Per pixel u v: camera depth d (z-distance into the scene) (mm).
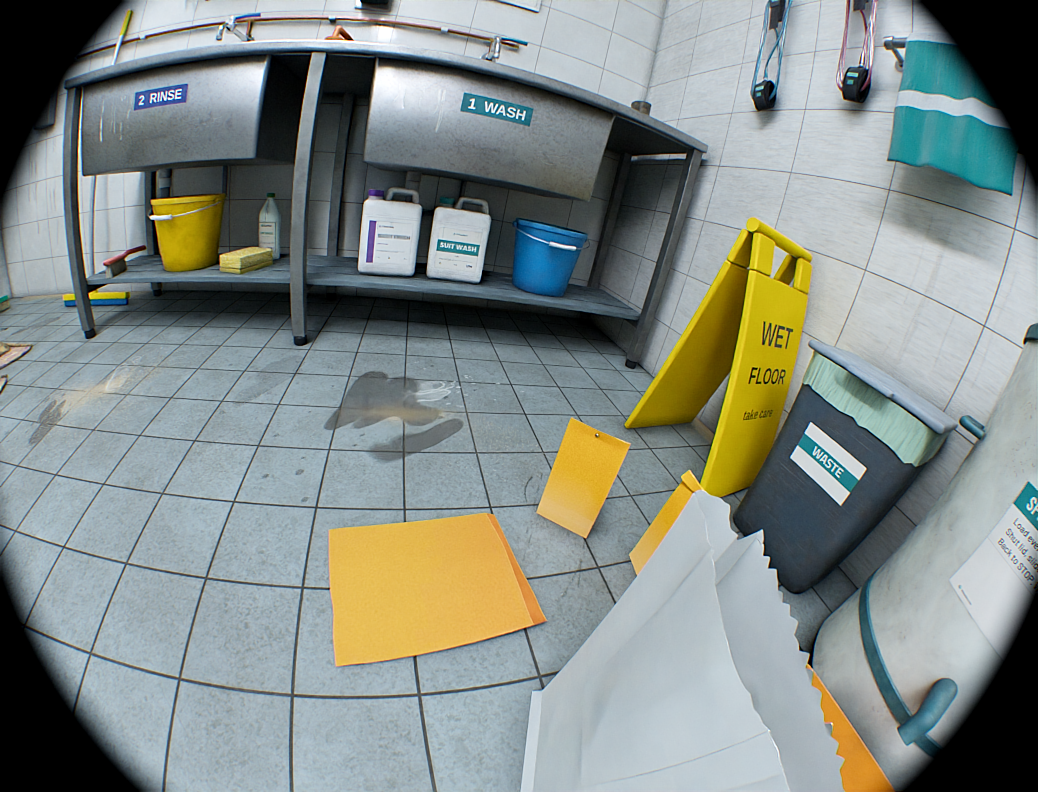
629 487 736
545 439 833
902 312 490
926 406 361
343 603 393
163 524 378
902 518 462
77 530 282
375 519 533
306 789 186
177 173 935
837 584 536
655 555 198
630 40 1141
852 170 550
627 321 1370
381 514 545
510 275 1436
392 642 366
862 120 486
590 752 162
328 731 251
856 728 212
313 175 1158
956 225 344
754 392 680
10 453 277
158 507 397
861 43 404
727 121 901
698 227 1088
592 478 557
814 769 76
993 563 142
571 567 533
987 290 304
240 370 789
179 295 1127
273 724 233
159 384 642
